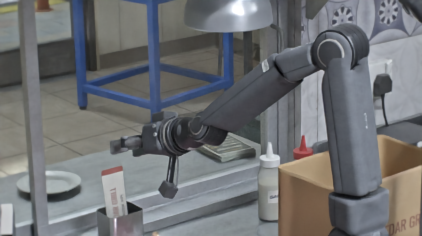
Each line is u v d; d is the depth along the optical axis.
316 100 2.849
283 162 2.895
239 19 2.323
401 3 2.257
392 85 2.919
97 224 2.481
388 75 2.902
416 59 3.024
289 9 2.786
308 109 2.840
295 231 2.275
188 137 2.077
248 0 2.334
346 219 1.913
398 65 2.989
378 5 2.898
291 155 2.891
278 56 1.922
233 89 1.995
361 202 1.909
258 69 1.959
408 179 2.251
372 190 1.915
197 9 2.342
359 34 1.877
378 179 1.932
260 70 1.955
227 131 2.064
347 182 1.904
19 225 2.535
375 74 2.904
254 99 1.977
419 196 2.284
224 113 2.005
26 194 2.791
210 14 2.325
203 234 2.615
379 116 2.992
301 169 2.319
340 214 1.922
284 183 2.267
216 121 2.019
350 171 1.896
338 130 1.888
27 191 2.762
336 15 2.822
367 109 1.907
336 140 1.894
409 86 3.032
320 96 2.854
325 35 1.864
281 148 2.880
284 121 2.865
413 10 2.210
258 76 1.955
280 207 2.290
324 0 2.692
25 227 2.540
